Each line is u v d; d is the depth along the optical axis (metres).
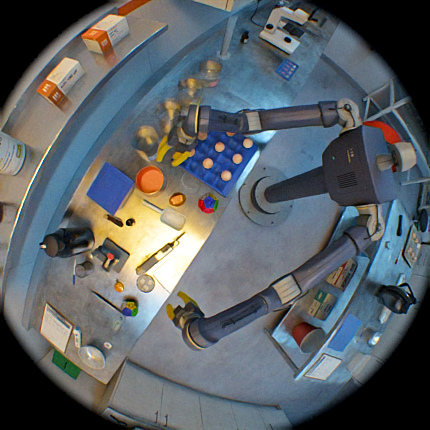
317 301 1.681
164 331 1.805
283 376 1.912
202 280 1.861
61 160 0.686
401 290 0.842
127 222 0.885
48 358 1.303
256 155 1.005
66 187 0.831
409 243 1.157
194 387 1.802
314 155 2.020
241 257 1.903
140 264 0.933
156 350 1.786
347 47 1.597
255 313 0.591
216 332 0.505
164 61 0.882
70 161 0.754
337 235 1.805
